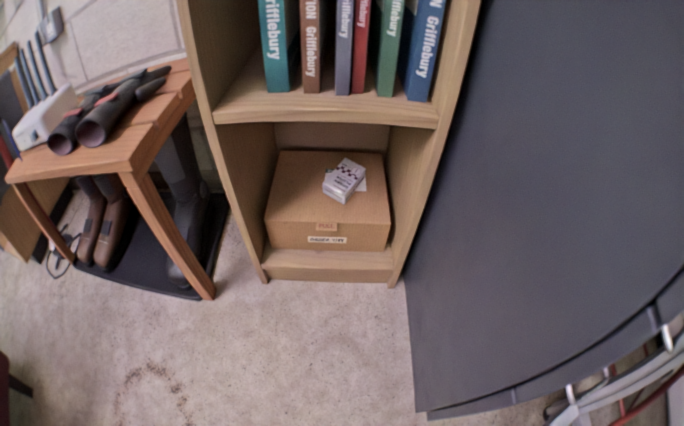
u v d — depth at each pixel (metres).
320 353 0.562
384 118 0.333
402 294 0.659
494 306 0.256
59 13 0.300
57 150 0.289
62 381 0.353
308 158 0.667
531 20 0.171
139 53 0.498
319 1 0.264
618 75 0.088
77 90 0.512
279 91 0.348
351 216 0.560
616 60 0.086
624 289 0.090
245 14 0.388
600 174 0.118
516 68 0.211
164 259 0.667
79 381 0.383
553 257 0.169
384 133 0.693
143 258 0.659
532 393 0.165
